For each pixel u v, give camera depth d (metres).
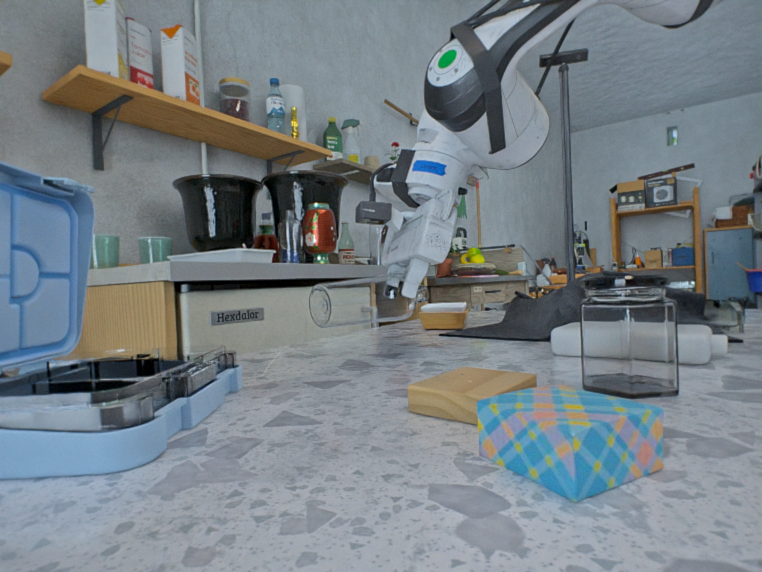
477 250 2.193
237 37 1.584
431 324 0.893
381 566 0.153
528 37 0.438
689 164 5.141
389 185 0.609
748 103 5.037
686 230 5.416
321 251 1.071
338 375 0.484
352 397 0.386
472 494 0.202
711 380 0.390
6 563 0.165
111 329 0.840
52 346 0.422
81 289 0.448
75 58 1.154
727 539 0.160
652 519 0.175
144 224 1.292
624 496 0.194
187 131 1.336
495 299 2.110
